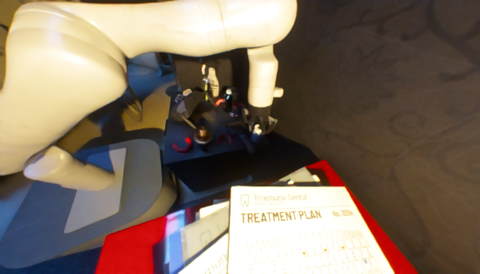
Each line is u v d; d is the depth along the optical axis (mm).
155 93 1374
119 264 102
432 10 126
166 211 612
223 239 113
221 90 767
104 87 148
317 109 281
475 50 109
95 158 511
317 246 123
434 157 140
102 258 102
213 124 478
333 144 258
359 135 210
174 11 135
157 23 142
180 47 164
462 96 118
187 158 355
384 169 184
